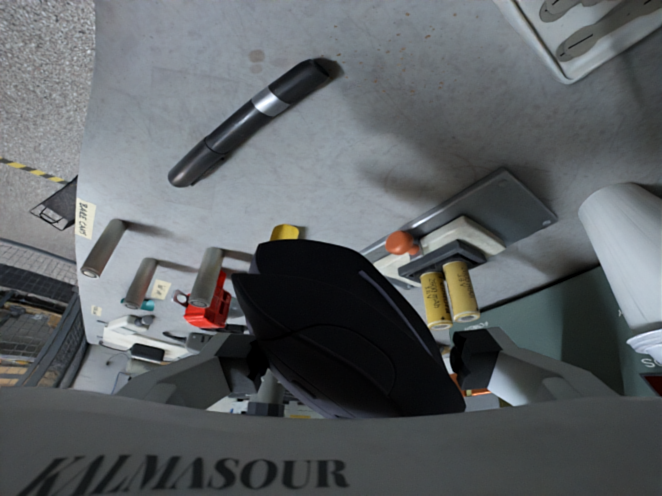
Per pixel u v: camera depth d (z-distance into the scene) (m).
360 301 0.080
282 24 0.115
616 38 0.109
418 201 0.220
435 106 0.153
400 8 0.107
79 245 0.283
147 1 0.104
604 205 0.187
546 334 0.288
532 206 0.208
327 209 0.231
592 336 0.246
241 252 0.284
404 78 0.140
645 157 0.166
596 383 0.053
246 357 0.080
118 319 0.482
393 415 0.067
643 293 0.144
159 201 0.224
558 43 0.112
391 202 0.222
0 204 1.449
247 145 0.180
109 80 0.134
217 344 0.087
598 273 0.270
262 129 0.170
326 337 0.066
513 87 0.137
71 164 1.201
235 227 0.251
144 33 0.115
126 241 0.274
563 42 0.111
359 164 0.193
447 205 0.214
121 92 0.141
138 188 0.211
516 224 0.227
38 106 0.937
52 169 1.221
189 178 0.183
